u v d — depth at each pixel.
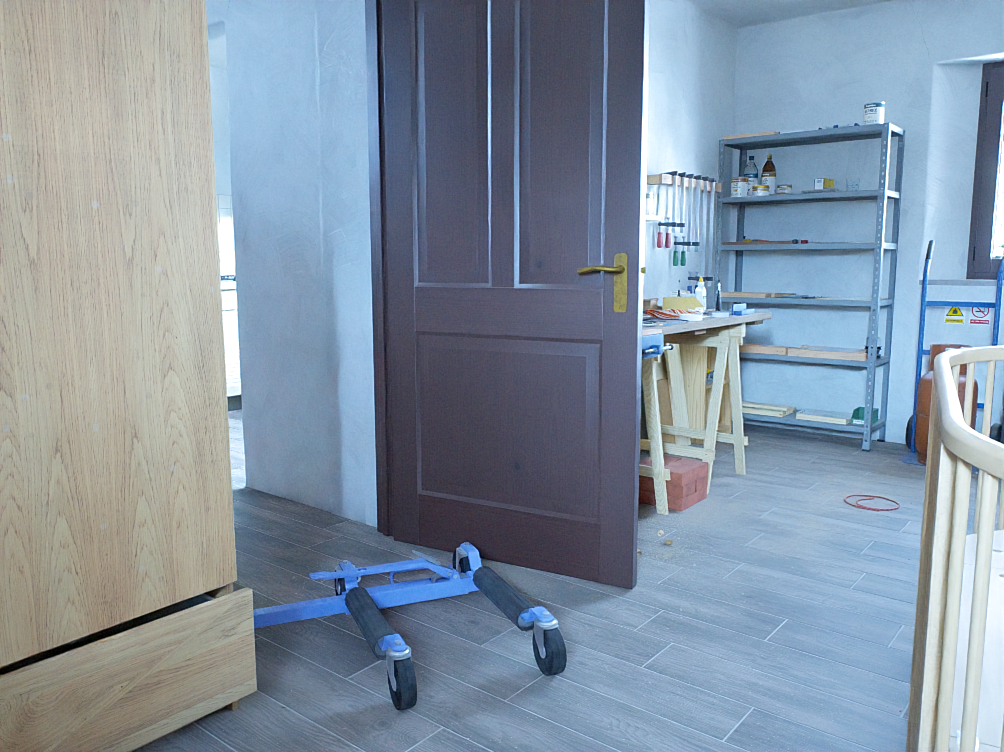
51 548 1.505
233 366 5.582
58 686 1.489
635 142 2.374
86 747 1.540
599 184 2.451
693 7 4.512
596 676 2.041
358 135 3.010
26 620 1.480
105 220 1.534
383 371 2.993
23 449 1.451
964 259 4.494
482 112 2.615
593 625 2.326
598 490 2.575
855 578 2.667
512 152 2.574
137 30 1.553
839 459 4.265
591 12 2.393
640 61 2.337
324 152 3.147
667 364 4.482
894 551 2.914
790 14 4.692
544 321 2.591
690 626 2.319
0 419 1.417
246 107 3.452
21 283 1.426
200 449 1.736
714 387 3.671
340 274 3.166
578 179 2.477
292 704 1.914
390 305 2.884
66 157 1.469
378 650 2.018
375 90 2.860
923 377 4.114
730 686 1.992
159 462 1.663
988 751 0.983
